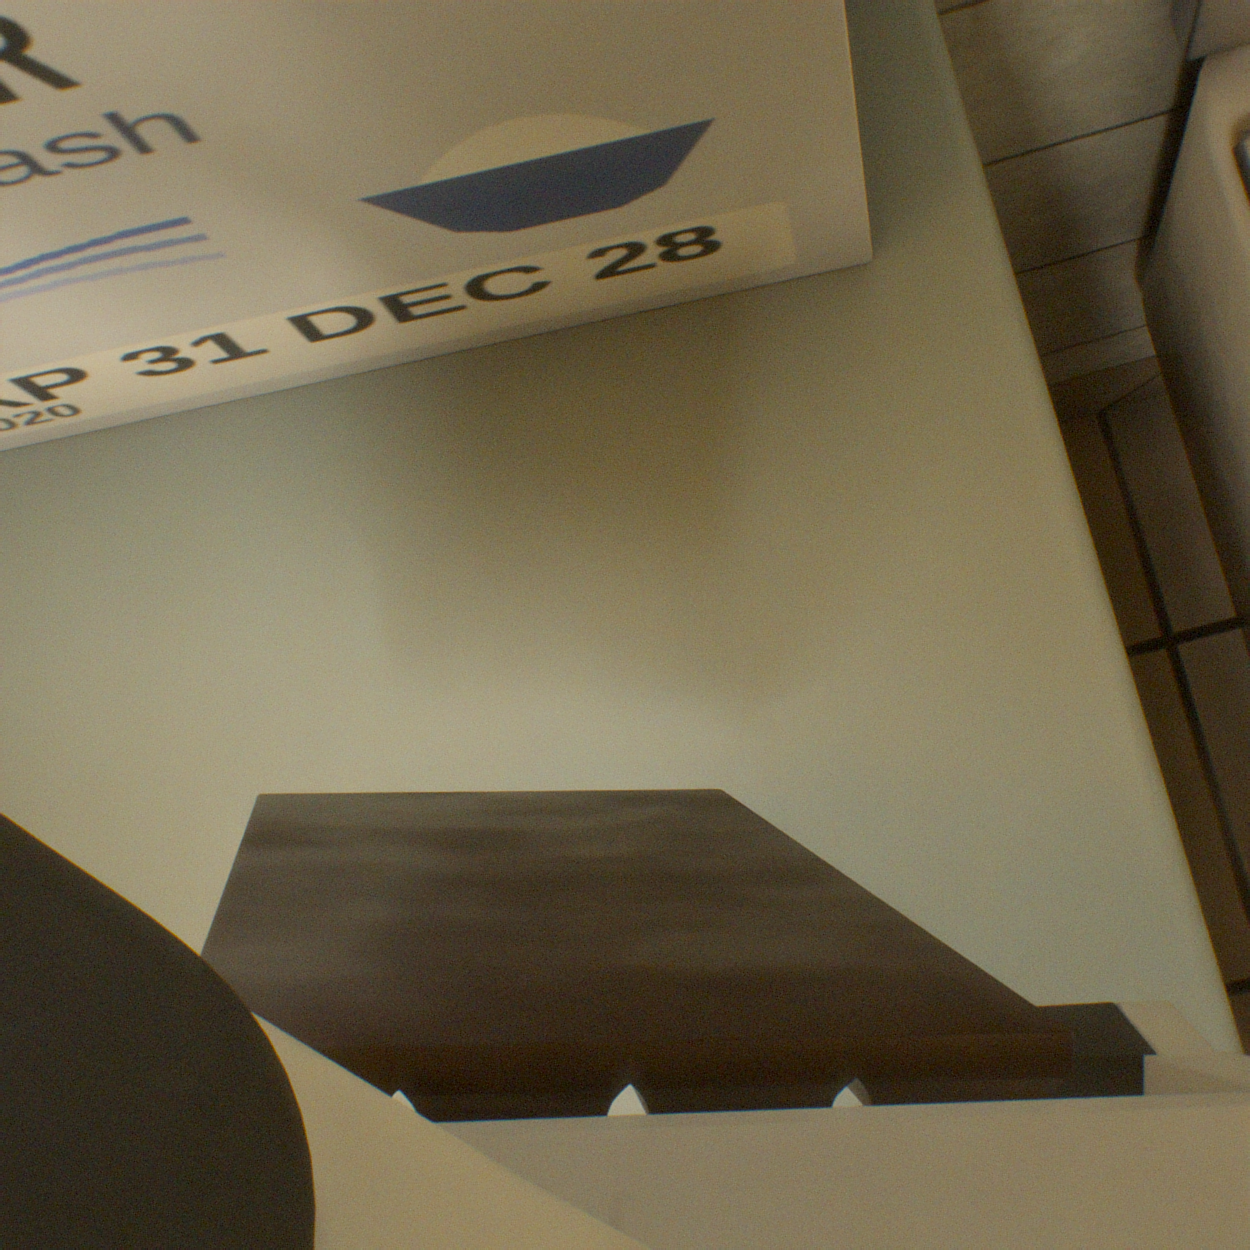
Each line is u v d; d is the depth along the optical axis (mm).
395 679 389
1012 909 365
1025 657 372
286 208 320
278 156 302
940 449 381
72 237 317
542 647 386
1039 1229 122
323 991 180
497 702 385
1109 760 367
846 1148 134
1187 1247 119
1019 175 887
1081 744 368
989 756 370
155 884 389
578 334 395
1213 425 894
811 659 378
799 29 291
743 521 384
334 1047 161
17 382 373
